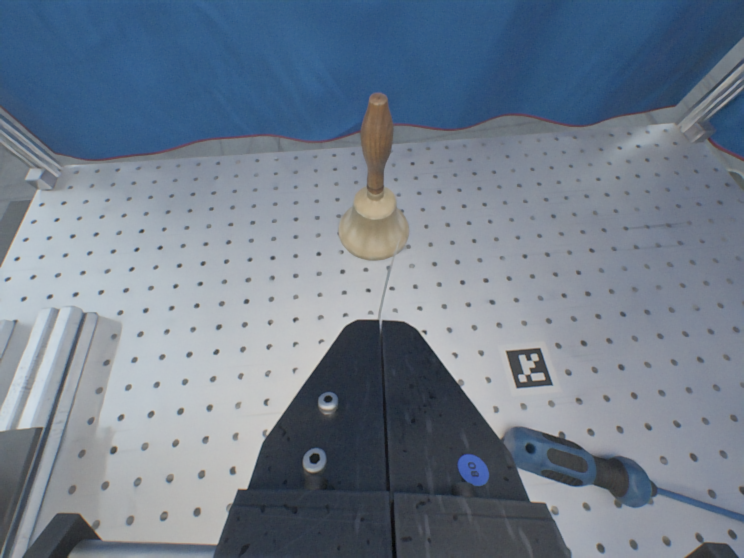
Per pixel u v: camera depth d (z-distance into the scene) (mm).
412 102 399
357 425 89
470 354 292
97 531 236
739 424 266
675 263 334
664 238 348
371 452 82
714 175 388
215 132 408
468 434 88
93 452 258
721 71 1705
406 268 332
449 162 400
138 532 235
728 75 367
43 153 371
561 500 243
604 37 338
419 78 371
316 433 87
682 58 370
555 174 390
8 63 294
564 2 320
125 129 370
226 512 240
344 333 125
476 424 91
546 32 344
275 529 61
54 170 383
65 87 320
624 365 288
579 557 228
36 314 311
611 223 357
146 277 328
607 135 420
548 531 63
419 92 386
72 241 348
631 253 340
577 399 280
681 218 360
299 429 87
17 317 309
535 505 67
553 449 233
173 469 253
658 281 325
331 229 355
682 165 396
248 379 283
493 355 292
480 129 1519
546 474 233
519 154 405
